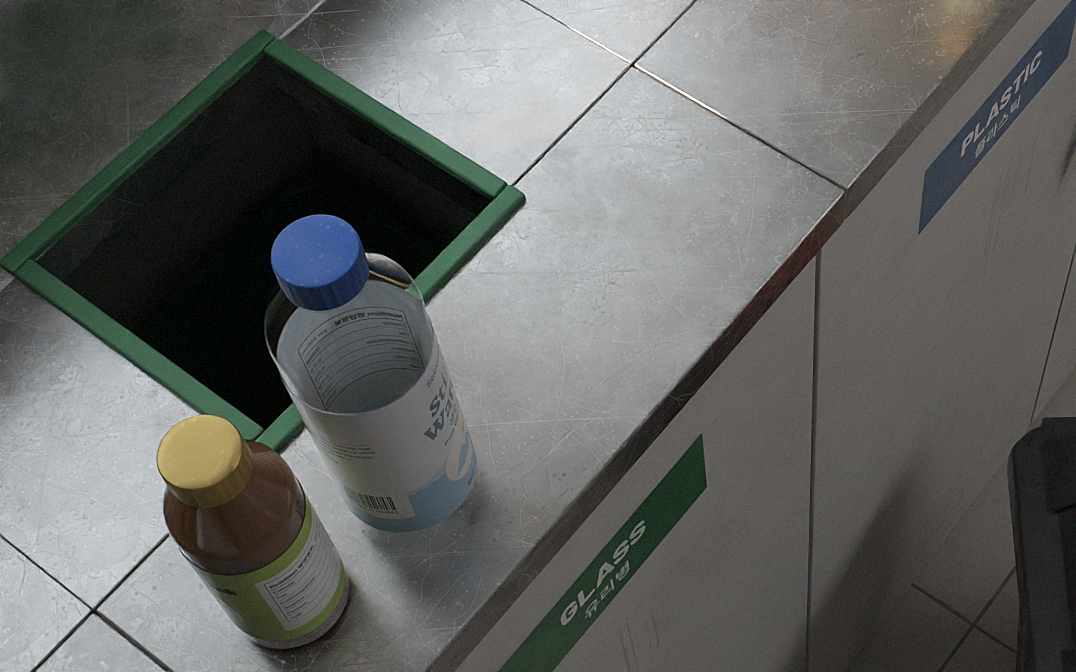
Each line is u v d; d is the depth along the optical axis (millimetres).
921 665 1741
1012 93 1133
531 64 980
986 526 1814
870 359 1193
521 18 996
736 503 1112
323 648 811
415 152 952
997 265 1352
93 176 947
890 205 1047
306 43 990
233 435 697
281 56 980
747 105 962
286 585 755
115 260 1217
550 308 900
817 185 935
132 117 967
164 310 1252
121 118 967
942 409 1461
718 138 951
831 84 968
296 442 864
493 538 836
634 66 980
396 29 994
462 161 941
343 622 817
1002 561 1795
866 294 1104
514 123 959
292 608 773
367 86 974
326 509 846
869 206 1015
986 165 1175
